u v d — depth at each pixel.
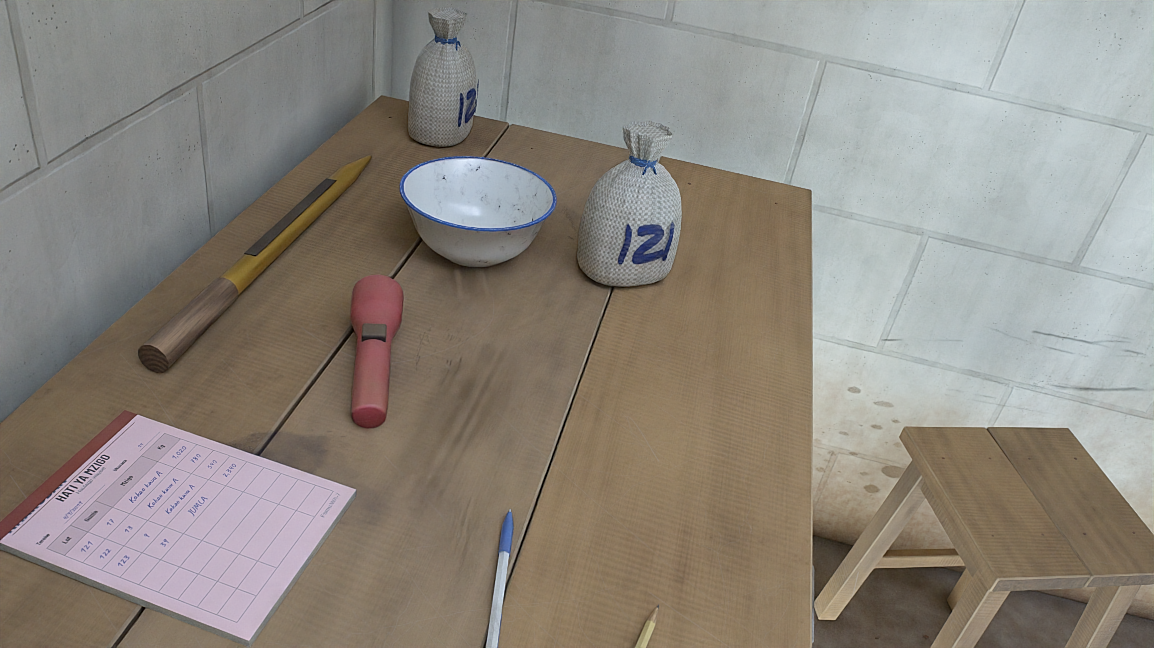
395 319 0.837
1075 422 1.502
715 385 0.873
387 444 0.746
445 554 0.661
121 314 0.873
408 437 0.756
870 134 1.316
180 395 0.760
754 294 1.022
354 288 0.861
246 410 0.757
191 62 0.886
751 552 0.704
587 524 0.705
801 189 1.277
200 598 0.591
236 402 0.763
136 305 0.851
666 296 0.993
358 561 0.644
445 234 0.923
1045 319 1.413
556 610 0.635
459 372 0.836
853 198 1.376
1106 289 1.363
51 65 0.697
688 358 0.903
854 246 1.418
